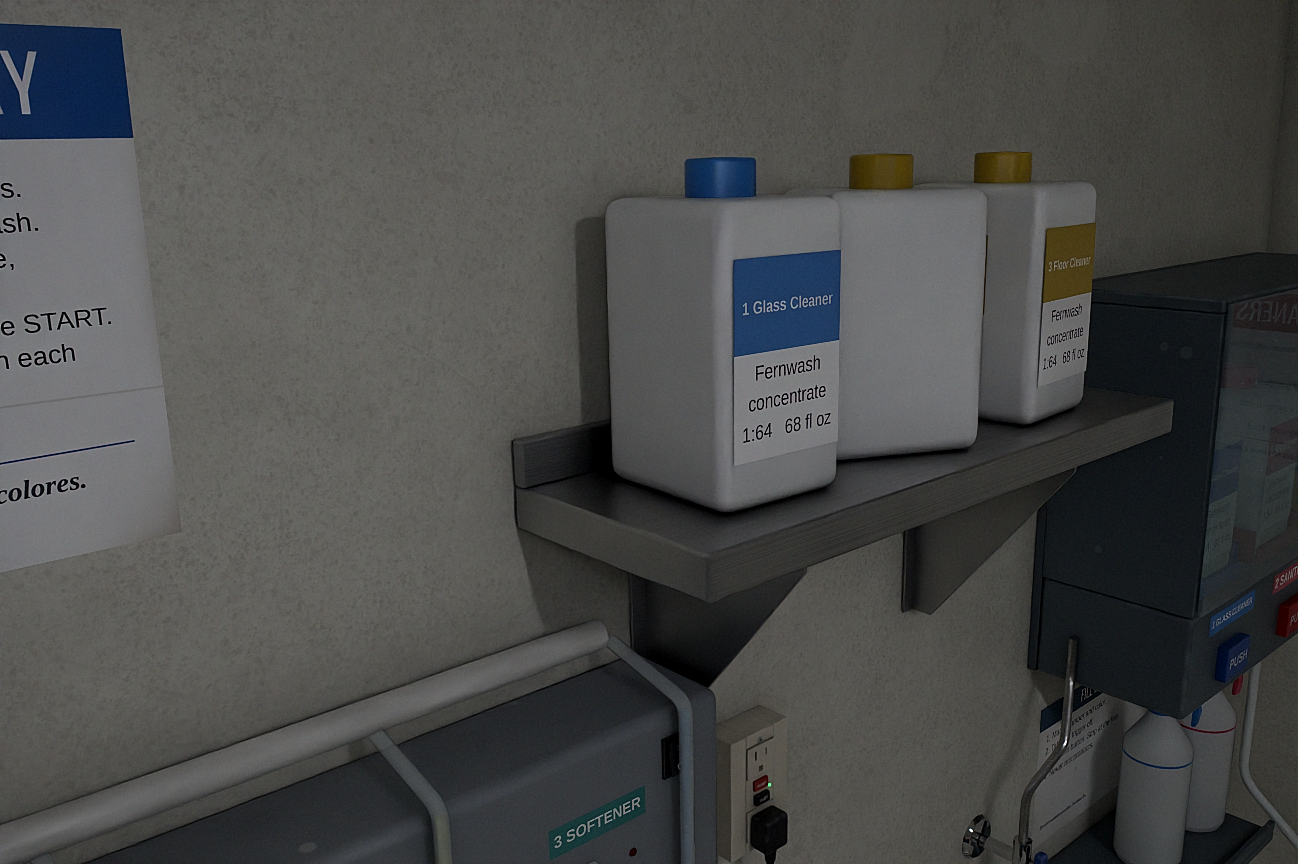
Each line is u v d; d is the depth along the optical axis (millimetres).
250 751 669
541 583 842
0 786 614
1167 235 1414
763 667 1029
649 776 808
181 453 650
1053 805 1467
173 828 684
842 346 825
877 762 1179
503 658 786
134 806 624
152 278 623
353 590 739
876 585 1124
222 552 676
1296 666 1697
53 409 599
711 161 730
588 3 783
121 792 624
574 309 820
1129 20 1267
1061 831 1499
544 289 799
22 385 588
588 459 834
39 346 590
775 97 918
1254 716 1759
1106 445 967
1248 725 1616
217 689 688
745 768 982
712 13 859
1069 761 1476
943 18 1045
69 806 609
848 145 987
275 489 692
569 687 850
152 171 614
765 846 986
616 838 797
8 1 555
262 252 662
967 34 1073
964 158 1103
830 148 972
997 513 1067
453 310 753
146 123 608
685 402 734
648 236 736
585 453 831
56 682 625
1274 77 1551
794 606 1044
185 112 620
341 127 681
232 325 657
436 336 748
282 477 693
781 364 728
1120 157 1304
